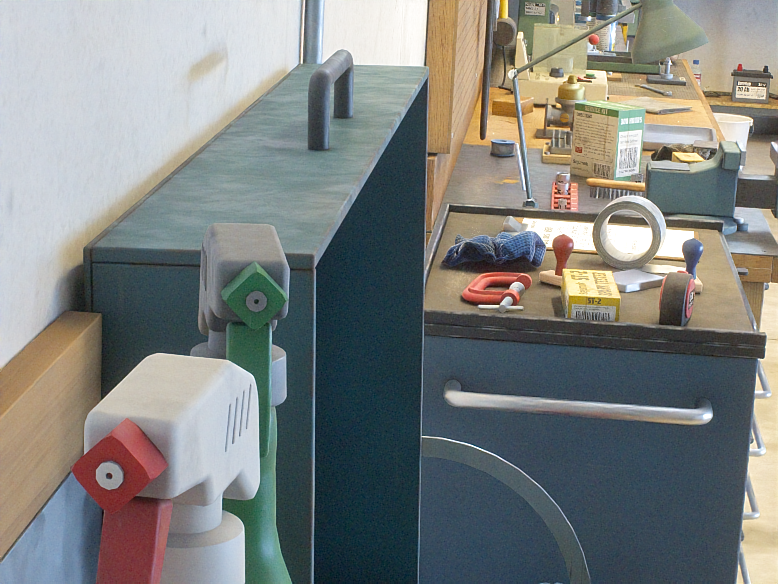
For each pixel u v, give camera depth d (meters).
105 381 0.962
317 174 1.152
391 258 1.715
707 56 10.900
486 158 4.230
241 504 0.708
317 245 0.958
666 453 2.604
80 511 0.923
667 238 3.164
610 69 5.857
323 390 1.749
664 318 2.615
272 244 0.680
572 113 4.557
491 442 2.623
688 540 2.628
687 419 2.522
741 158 3.511
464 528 2.654
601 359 2.582
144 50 1.096
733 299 2.794
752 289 3.424
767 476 5.071
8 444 0.793
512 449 2.622
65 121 0.930
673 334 2.562
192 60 1.243
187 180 1.126
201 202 1.062
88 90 0.971
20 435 0.811
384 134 1.306
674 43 3.345
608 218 2.973
